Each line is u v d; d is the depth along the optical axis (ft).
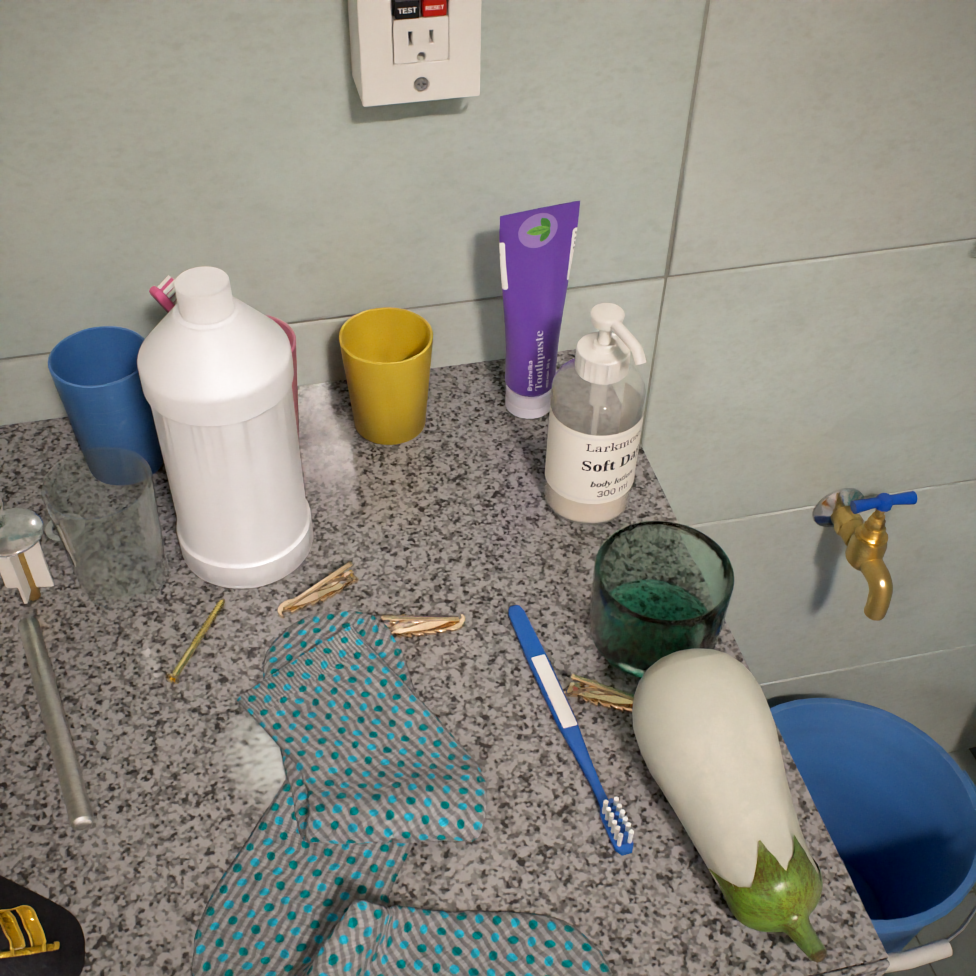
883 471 3.909
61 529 2.746
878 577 3.756
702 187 2.962
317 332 3.009
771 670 4.613
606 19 2.600
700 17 2.646
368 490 2.849
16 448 2.930
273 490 2.466
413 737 2.341
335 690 2.412
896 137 2.988
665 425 3.528
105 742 2.353
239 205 2.714
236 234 2.764
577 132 2.778
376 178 2.744
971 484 4.067
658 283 3.145
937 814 4.473
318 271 2.884
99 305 2.814
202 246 2.766
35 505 2.797
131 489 2.839
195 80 2.490
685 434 3.574
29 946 2.066
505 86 2.656
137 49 2.419
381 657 2.485
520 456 2.939
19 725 2.378
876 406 3.678
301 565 2.682
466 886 2.156
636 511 2.815
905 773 4.579
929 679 4.938
